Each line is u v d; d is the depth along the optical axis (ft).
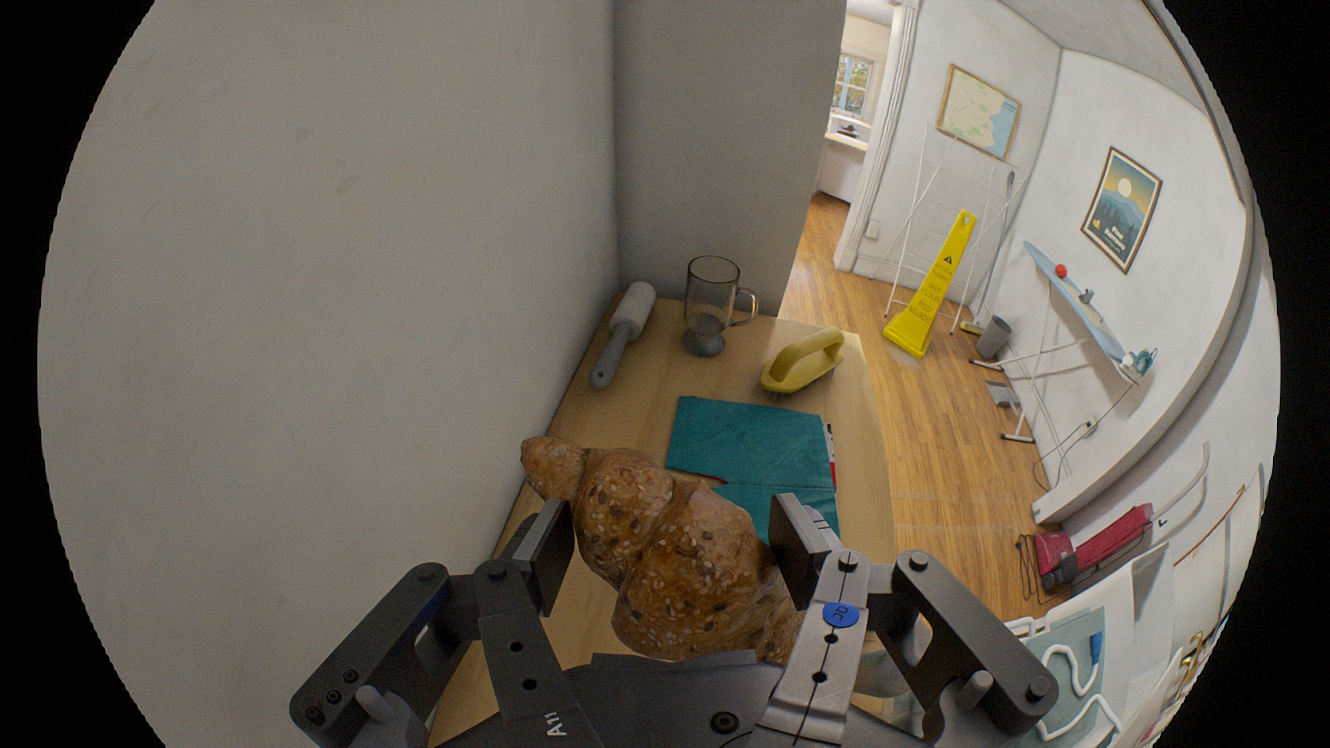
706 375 1.740
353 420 0.522
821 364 1.645
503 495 1.176
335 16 0.208
